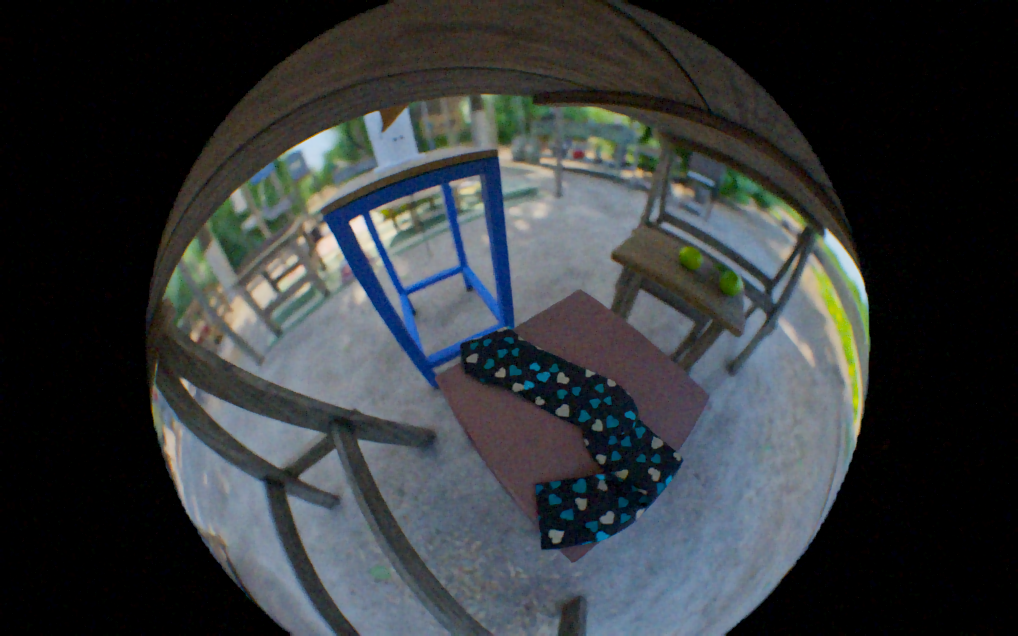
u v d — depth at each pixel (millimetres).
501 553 406
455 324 883
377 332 893
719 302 321
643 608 231
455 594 328
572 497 180
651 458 186
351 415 360
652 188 613
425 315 928
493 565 386
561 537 157
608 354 278
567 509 174
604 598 287
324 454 372
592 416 226
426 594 159
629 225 1353
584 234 1255
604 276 995
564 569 364
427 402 691
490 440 227
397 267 1202
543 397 248
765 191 2530
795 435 361
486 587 345
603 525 154
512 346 288
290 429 620
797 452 313
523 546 416
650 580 288
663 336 758
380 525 223
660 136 476
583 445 214
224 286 1663
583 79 114
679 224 774
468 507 488
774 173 130
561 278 1006
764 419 466
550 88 168
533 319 323
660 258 410
